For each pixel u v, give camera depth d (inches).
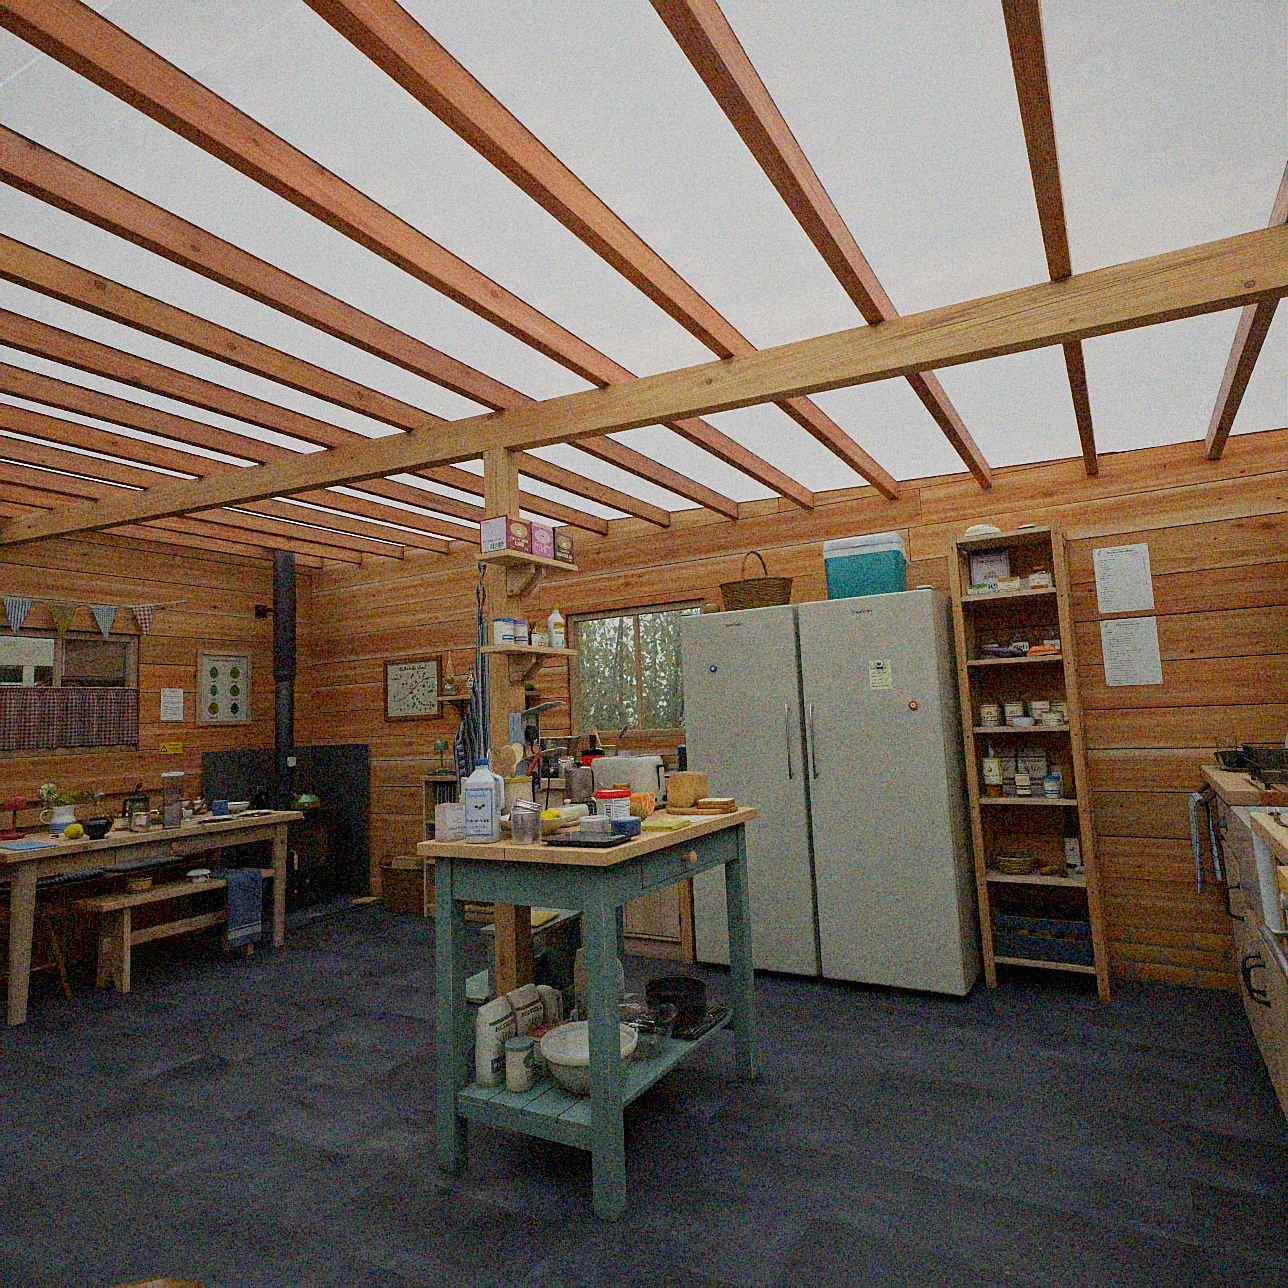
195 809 193.72
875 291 86.76
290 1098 110.82
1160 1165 87.21
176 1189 90.52
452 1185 88.02
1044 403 126.75
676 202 76.82
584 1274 73.21
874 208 75.94
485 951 176.86
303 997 152.37
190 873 177.25
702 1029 104.55
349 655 249.63
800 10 54.57
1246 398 125.35
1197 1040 118.10
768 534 182.99
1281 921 79.16
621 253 76.61
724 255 83.63
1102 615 149.31
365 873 237.98
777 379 95.62
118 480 156.63
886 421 133.36
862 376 90.99
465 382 109.79
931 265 85.86
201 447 135.07
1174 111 64.37
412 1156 94.28
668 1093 106.68
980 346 84.53
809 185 68.72
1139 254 84.77
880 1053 116.48
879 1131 95.32
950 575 149.26
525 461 148.89
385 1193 87.24
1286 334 104.00
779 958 148.96
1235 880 108.13
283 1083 115.64
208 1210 86.19
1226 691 139.56
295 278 87.88
